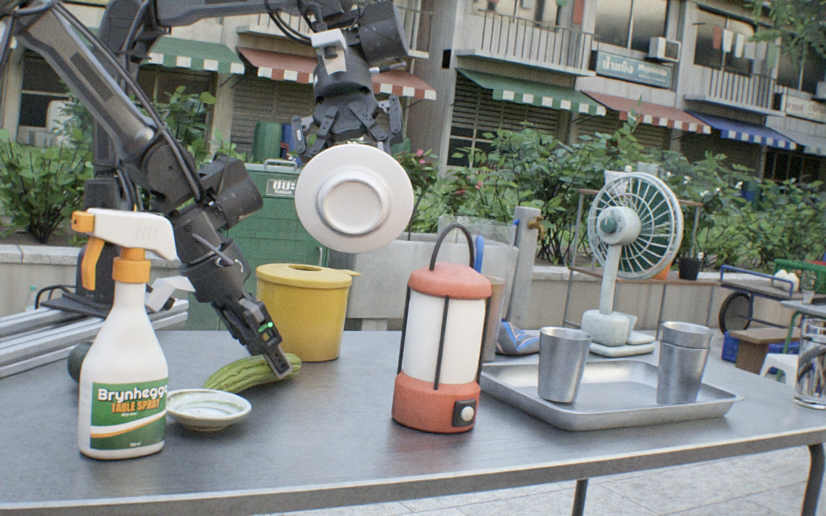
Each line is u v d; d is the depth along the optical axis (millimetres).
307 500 811
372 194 1063
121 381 797
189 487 771
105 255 1262
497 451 964
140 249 806
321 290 1240
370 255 4356
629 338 1540
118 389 796
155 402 825
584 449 999
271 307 1247
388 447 940
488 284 1011
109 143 1252
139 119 989
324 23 1126
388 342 1437
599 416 1062
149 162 993
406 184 1066
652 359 1521
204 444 882
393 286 4451
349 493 832
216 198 1052
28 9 878
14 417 879
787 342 4434
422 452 936
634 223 1490
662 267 1499
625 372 1349
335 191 1062
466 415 1001
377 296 4419
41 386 992
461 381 1008
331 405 1066
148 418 822
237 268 1064
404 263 4454
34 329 1192
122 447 807
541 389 1185
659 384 1205
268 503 793
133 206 1245
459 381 1007
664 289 5823
